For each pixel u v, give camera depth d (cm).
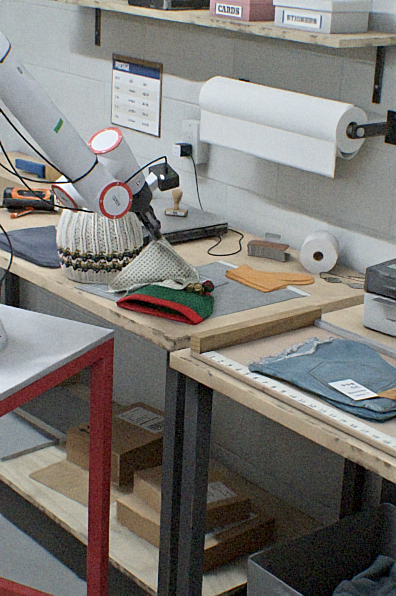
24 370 218.1
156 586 276.3
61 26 376.7
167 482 255.3
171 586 263.1
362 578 257.0
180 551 247.1
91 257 266.9
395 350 232.2
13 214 323.4
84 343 232.9
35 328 239.7
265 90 286.7
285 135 279.9
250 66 309.9
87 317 395.1
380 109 277.1
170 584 262.6
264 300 266.0
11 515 344.0
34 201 327.0
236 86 293.8
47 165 366.2
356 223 289.7
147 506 298.8
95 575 257.4
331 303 267.9
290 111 276.7
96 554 255.5
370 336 246.7
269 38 302.4
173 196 315.6
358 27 266.7
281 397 211.2
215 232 314.8
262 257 298.9
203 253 300.0
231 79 298.8
